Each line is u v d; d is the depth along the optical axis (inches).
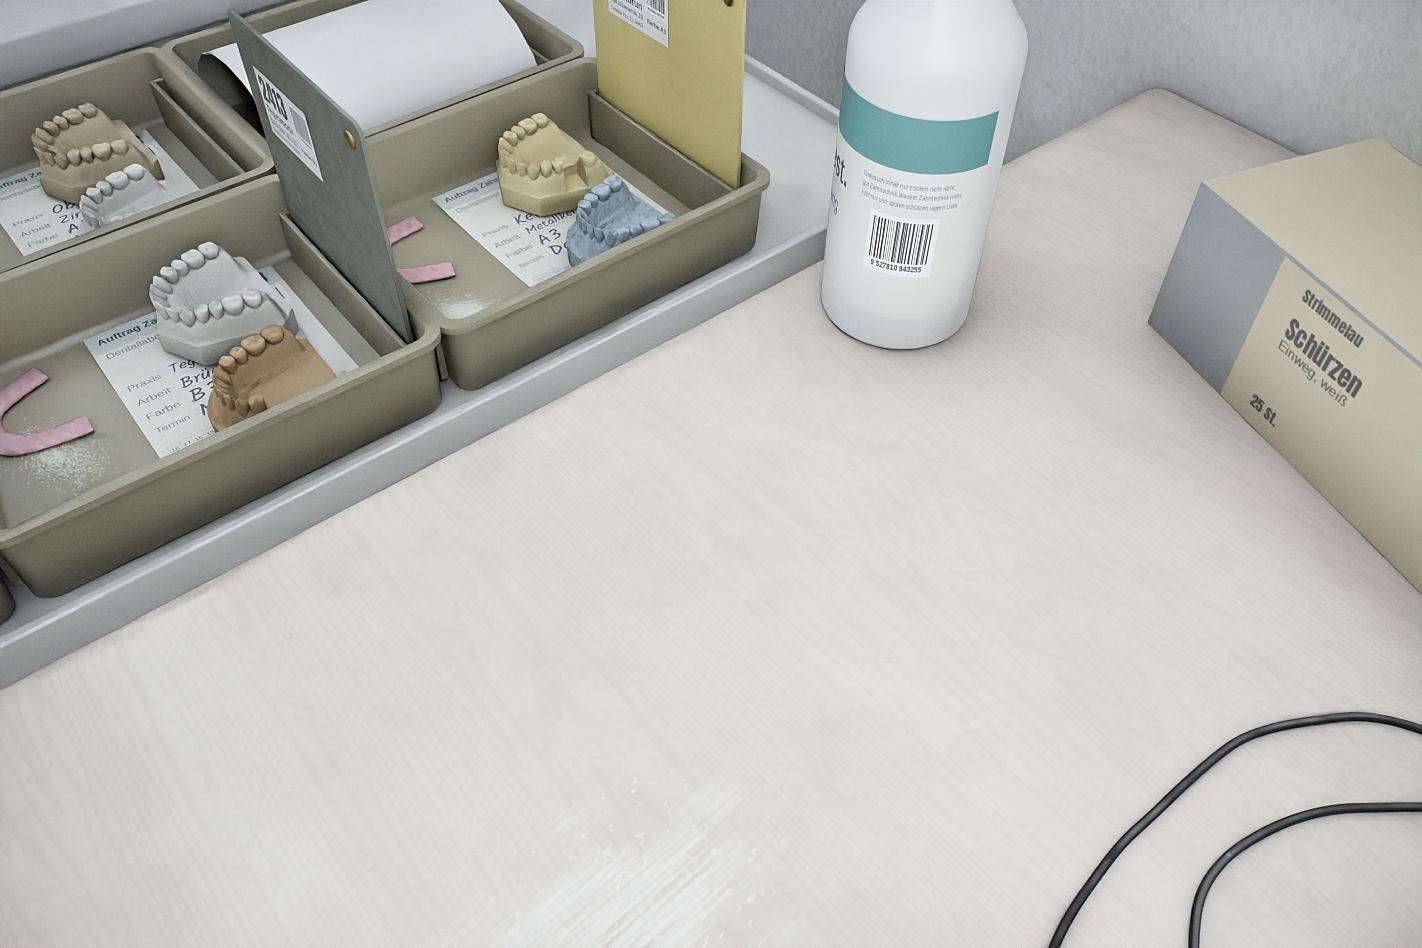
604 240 24.68
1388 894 14.46
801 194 28.00
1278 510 18.74
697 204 26.92
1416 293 17.54
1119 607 17.39
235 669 16.46
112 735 15.73
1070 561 17.97
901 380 20.71
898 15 17.19
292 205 24.17
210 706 16.05
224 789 15.22
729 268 26.01
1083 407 20.30
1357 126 24.77
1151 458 19.48
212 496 20.34
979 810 15.15
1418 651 16.92
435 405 22.58
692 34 24.23
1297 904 14.36
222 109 26.58
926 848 14.79
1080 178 25.12
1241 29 25.76
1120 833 14.96
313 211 23.07
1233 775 15.54
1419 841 14.94
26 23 29.22
